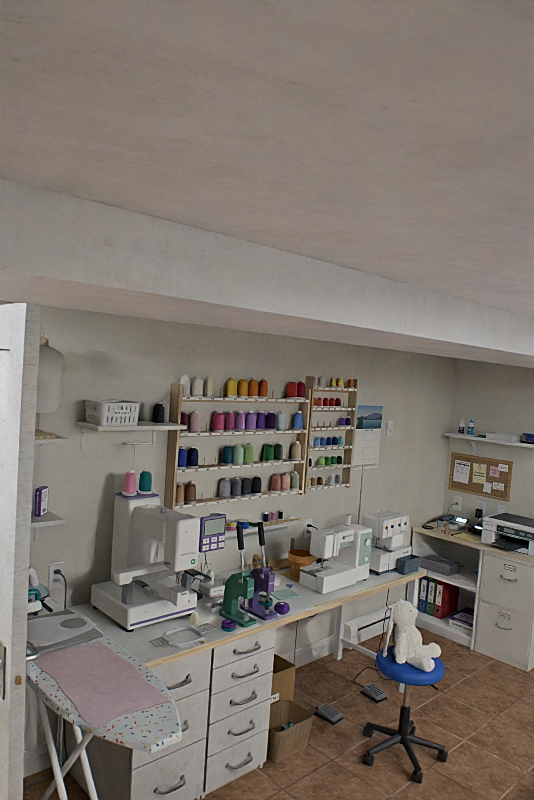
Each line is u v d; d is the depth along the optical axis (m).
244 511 3.330
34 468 2.493
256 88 0.530
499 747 2.995
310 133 0.624
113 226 0.980
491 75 0.475
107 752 2.349
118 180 0.834
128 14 0.425
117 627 2.445
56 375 2.364
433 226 0.966
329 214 0.941
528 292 1.554
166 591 2.449
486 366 4.574
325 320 1.355
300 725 2.846
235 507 3.282
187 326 2.968
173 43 0.462
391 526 3.390
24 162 0.777
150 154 0.721
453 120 0.565
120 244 0.992
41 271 0.905
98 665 1.928
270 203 0.902
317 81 0.509
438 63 0.464
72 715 1.643
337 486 3.772
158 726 1.622
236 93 0.543
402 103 0.539
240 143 0.666
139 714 1.672
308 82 0.512
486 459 4.540
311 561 3.173
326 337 1.953
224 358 3.146
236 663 2.545
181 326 2.944
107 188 0.877
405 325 1.572
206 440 3.108
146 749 1.540
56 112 0.609
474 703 3.416
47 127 0.652
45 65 0.509
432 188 0.774
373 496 4.151
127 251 1.002
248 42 0.454
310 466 3.598
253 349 3.280
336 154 0.680
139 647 2.285
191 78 0.519
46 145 0.709
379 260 1.282
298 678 3.593
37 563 2.532
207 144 0.676
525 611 3.858
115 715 1.655
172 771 2.351
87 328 2.606
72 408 2.589
